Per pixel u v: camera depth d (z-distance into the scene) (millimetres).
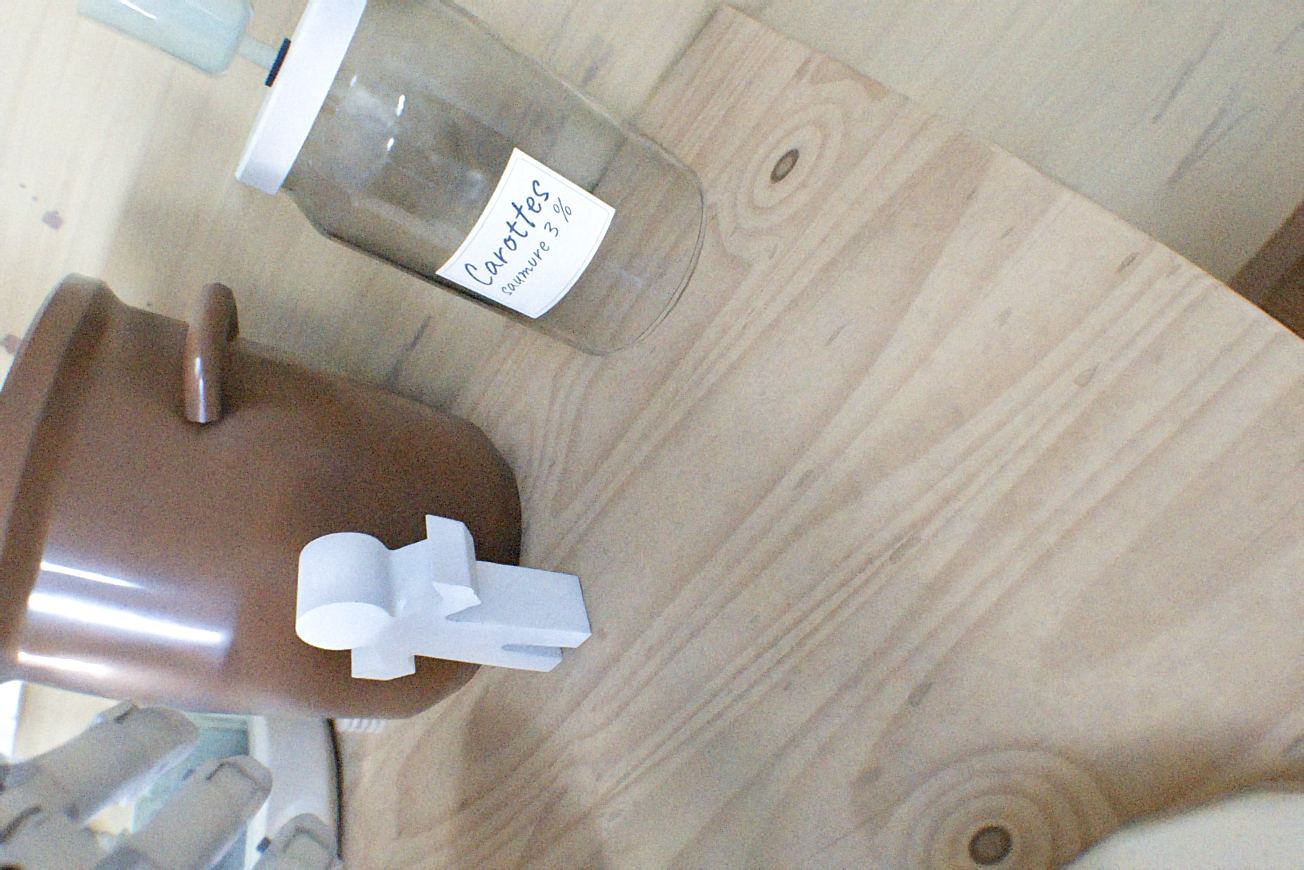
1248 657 121
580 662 277
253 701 271
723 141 304
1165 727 129
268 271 369
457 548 237
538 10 329
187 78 294
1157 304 153
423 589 235
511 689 309
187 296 361
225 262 357
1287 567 120
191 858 99
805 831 184
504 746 301
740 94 305
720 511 242
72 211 311
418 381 450
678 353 286
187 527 231
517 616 259
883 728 176
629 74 365
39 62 264
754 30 311
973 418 182
